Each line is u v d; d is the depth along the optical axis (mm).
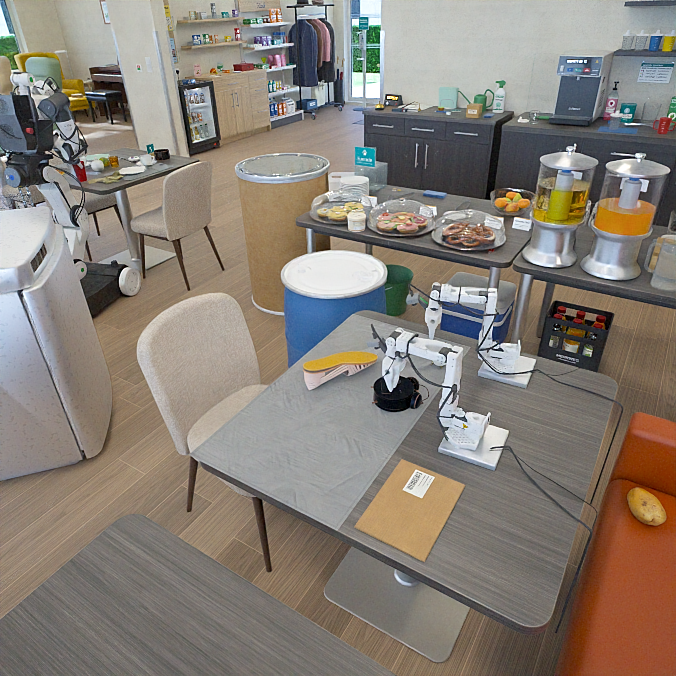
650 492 1610
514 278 3846
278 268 3310
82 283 3587
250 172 3115
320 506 1224
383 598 1806
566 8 4010
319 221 2816
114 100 9297
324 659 940
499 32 4323
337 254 2465
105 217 5221
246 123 8006
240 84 7690
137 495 2232
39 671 936
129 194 5843
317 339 2216
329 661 937
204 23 7475
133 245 4207
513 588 1042
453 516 1191
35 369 2081
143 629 994
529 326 3283
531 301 3551
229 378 2015
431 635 1697
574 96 3971
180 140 6952
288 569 1921
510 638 1693
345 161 6788
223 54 7912
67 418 2247
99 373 2529
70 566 1111
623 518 1532
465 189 4595
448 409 1340
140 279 3826
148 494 2235
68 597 1052
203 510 2156
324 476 1301
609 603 1320
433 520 1178
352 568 1905
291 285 2181
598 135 3747
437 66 4705
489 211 2874
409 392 1492
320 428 1448
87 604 1039
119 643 973
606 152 3787
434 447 1376
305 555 1967
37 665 945
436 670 1618
